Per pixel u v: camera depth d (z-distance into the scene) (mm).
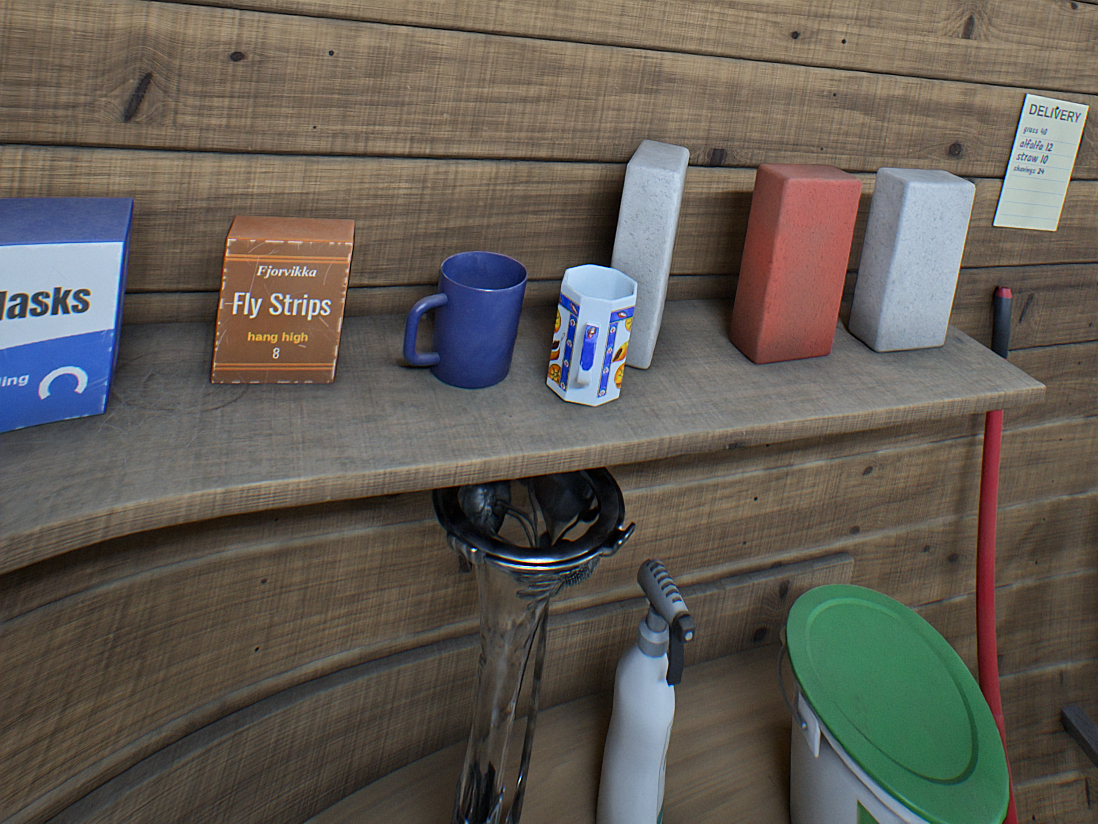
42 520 519
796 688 894
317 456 603
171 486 550
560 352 732
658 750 824
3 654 742
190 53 725
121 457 570
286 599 831
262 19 746
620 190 921
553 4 859
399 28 798
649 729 820
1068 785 1395
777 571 1090
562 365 729
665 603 821
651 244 789
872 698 854
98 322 598
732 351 869
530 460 649
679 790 911
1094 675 1411
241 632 818
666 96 929
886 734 826
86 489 541
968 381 886
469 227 853
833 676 866
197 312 759
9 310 571
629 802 829
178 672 800
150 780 788
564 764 911
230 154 754
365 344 767
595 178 906
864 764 795
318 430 632
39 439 580
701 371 817
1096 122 1240
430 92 817
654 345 827
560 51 868
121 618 772
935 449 1198
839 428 781
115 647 775
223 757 810
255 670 829
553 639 947
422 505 877
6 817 769
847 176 878
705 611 1036
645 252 791
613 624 979
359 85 788
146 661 787
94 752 785
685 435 708
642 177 787
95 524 526
